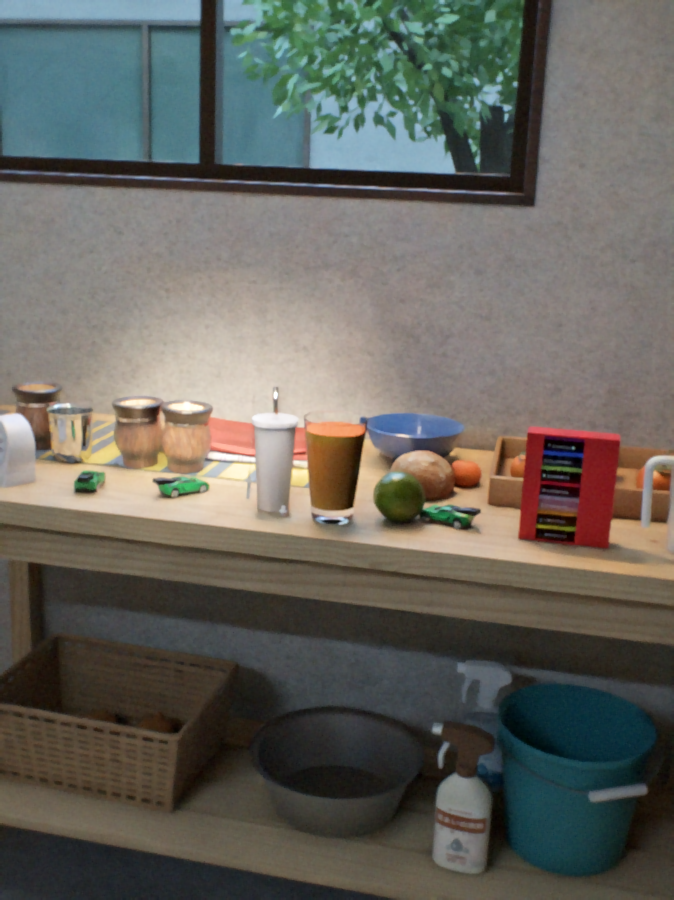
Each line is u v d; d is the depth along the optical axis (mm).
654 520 1542
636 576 1331
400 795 1761
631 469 1779
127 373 2025
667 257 1749
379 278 1868
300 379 1948
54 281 2014
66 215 1976
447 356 1874
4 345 2072
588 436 1390
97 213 1960
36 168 2023
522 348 1840
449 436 1721
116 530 1487
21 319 2049
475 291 1835
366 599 1465
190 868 2014
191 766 1830
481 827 1634
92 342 2027
